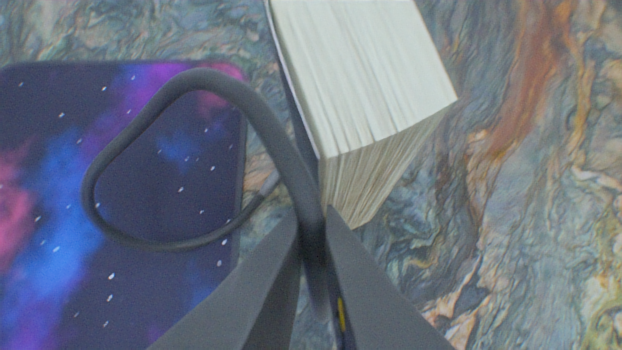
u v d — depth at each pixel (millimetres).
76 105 299
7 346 246
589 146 282
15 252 264
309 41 110
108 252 263
